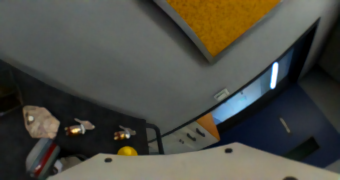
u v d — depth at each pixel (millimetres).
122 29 268
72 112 286
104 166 57
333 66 458
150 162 67
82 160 226
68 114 272
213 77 475
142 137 439
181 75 431
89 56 299
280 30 326
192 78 455
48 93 249
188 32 290
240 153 56
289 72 904
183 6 238
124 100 477
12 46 175
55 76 311
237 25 291
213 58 375
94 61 315
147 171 54
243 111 1304
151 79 418
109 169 54
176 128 818
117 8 226
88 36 256
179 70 411
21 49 197
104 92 420
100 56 309
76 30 234
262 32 331
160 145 487
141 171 54
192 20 269
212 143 1267
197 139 1226
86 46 274
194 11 251
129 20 254
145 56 343
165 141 1285
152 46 322
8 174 72
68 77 330
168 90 482
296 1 215
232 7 247
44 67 273
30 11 145
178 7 239
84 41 262
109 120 377
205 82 490
